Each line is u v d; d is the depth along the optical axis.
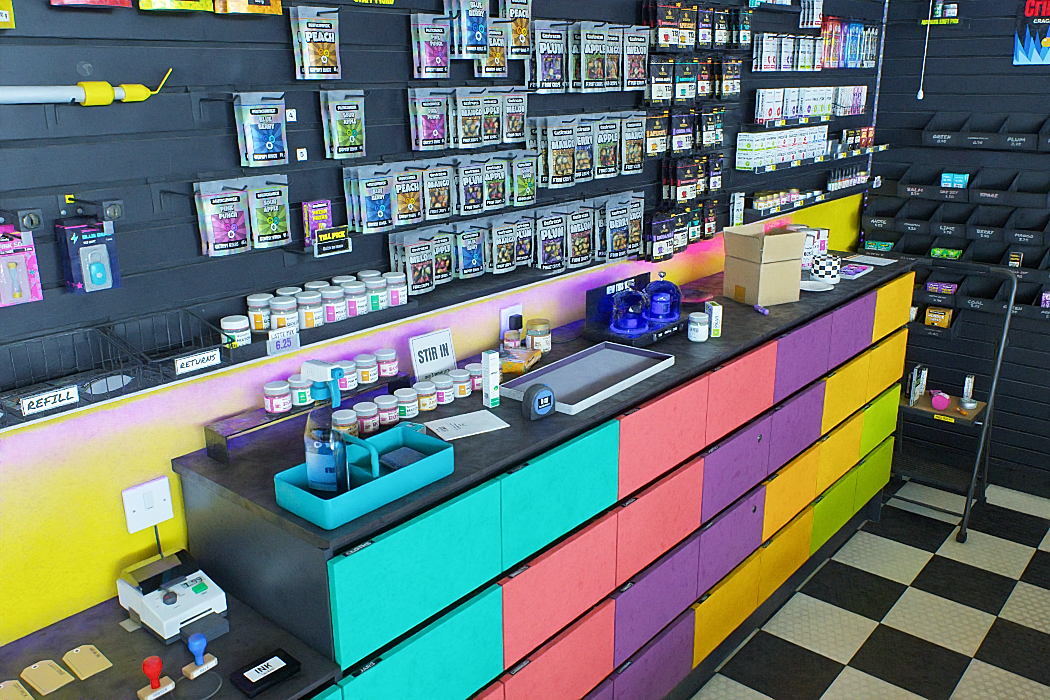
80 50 1.419
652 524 2.187
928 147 3.952
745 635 2.978
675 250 2.813
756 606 2.813
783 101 3.226
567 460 1.852
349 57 1.813
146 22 1.489
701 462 2.328
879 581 3.318
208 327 1.683
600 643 2.100
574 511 1.908
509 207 2.296
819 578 3.341
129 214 1.528
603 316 2.455
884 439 3.639
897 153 4.029
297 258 1.803
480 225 2.118
